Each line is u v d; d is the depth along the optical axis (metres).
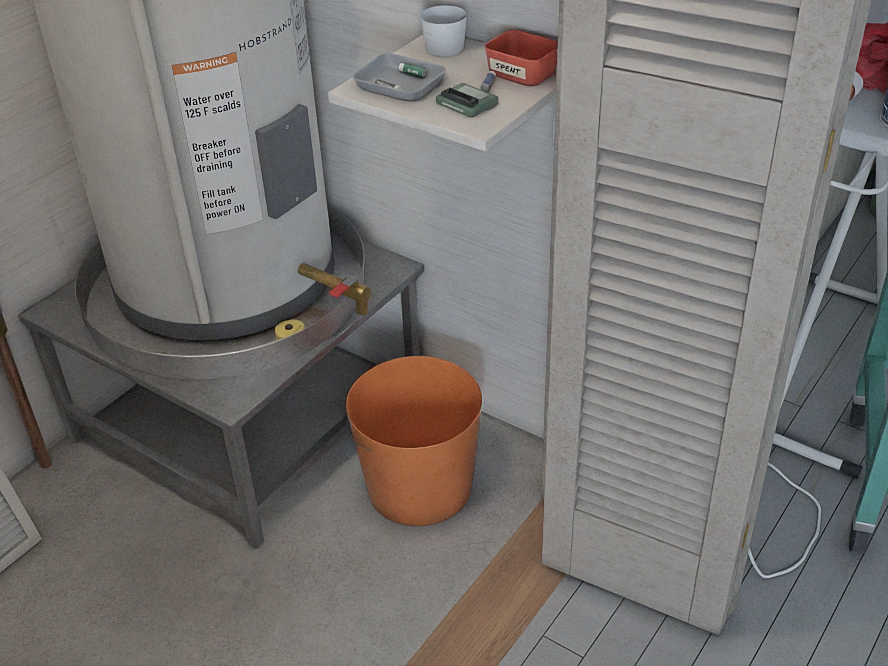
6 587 2.141
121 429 2.481
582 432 1.874
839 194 2.993
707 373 1.665
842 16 1.250
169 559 2.183
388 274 2.303
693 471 1.796
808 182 1.389
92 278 2.297
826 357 2.598
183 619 2.069
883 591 2.069
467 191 2.139
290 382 2.064
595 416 1.827
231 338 2.145
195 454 2.411
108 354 2.123
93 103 1.839
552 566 2.116
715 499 1.794
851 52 1.314
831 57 1.283
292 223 2.065
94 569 2.169
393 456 2.078
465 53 1.881
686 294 1.593
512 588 2.101
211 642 2.027
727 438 1.705
